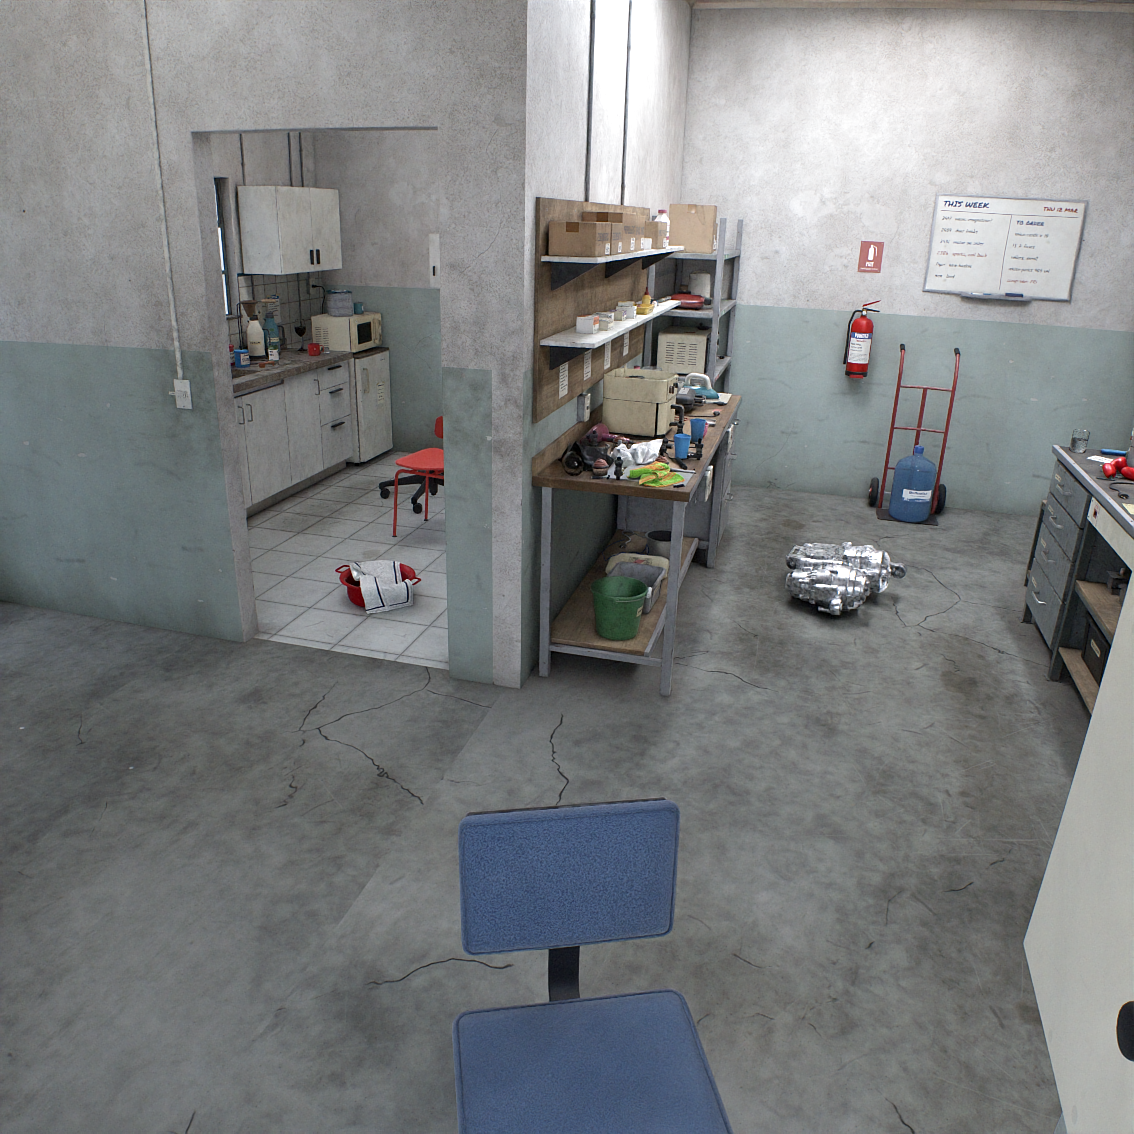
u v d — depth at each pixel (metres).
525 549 3.533
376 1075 2.004
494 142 2.970
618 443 3.809
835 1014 2.196
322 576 4.782
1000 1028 2.154
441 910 2.509
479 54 2.882
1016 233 5.553
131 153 3.337
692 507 5.006
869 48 5.423
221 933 2.392
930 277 5.783
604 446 3.901
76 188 3.453
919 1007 2.217
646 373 4.289
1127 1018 0.445
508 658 3.672
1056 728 3.503
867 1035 2.136
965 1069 2.043
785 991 2.264
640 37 4.337
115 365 3.695
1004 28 5.185
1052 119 5.286
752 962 2.355
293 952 2.341
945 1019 2.181
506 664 3.685
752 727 3.471
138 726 3.346
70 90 3.312
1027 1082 2.007
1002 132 5.386
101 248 3.517
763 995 2.251
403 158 6.452
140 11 3.119
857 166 5.681
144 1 3.105
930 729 3.482
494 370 3.255
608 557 4.688
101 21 3.182
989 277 5.686
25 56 3.312
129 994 2.183
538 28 2.916
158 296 3.524
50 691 3.562
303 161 6.496
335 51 3.001
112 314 3.611
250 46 3.071
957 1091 1.988
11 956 2.273
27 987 2.182
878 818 2.948
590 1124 1.428
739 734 3.422
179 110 3.225
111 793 2.953
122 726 3.341
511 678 3.703
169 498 3.859
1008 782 3.151
